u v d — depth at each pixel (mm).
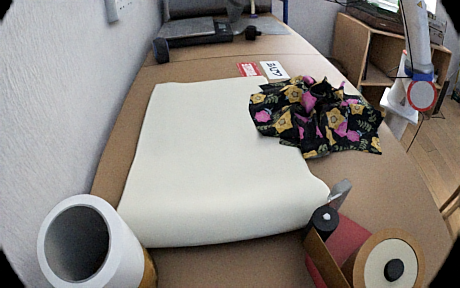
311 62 590
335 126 367
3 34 130
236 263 224
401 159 313
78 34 316
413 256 146
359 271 153
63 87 284
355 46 1174
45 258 125
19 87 178
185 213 240
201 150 353
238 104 443
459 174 1014
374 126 370
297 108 386
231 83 504
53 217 159
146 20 775
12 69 160
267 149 351
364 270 153
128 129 404
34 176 202
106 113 449
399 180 282
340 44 1347
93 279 122
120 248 145
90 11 347
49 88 246
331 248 222
